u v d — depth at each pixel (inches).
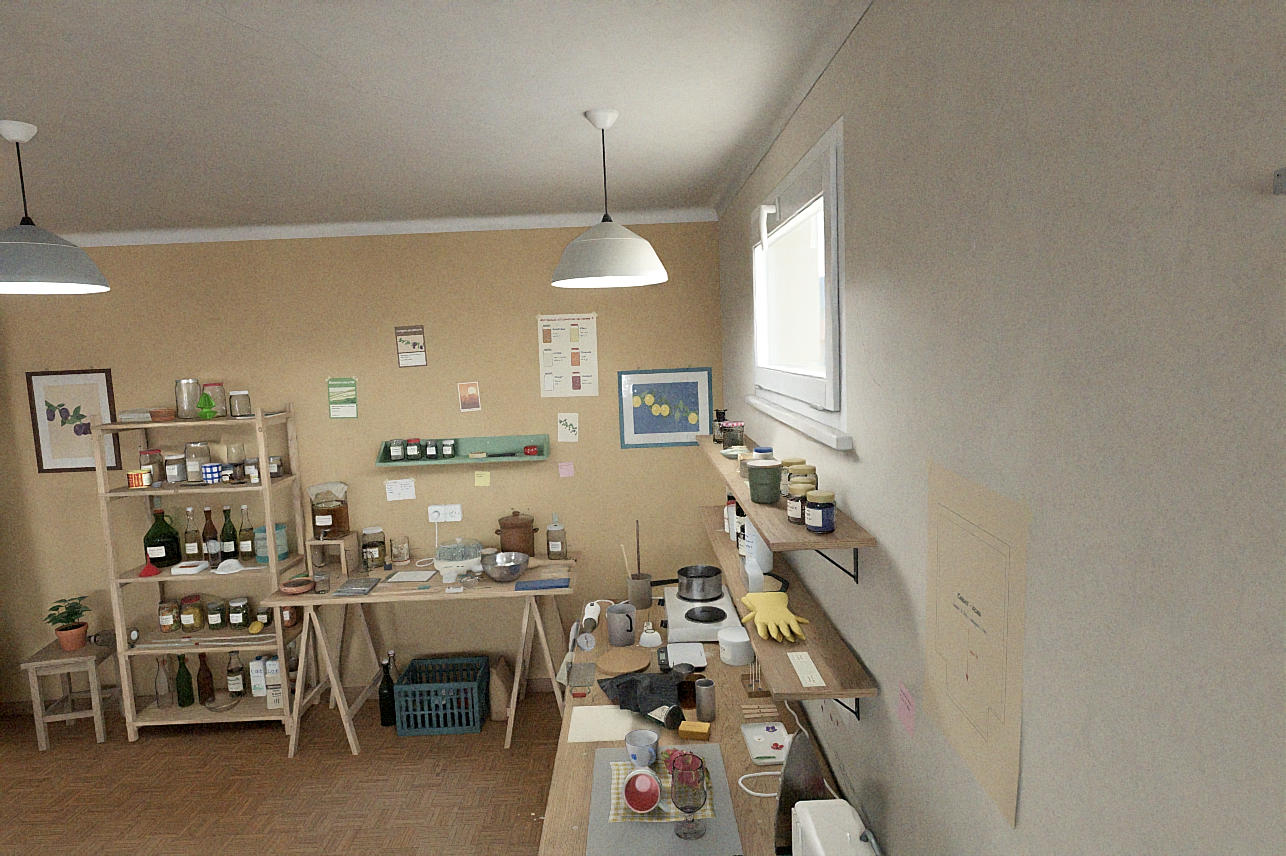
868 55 54.07
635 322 148.40
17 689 155.43
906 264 48.40
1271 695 21.55
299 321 147.84
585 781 72.26
